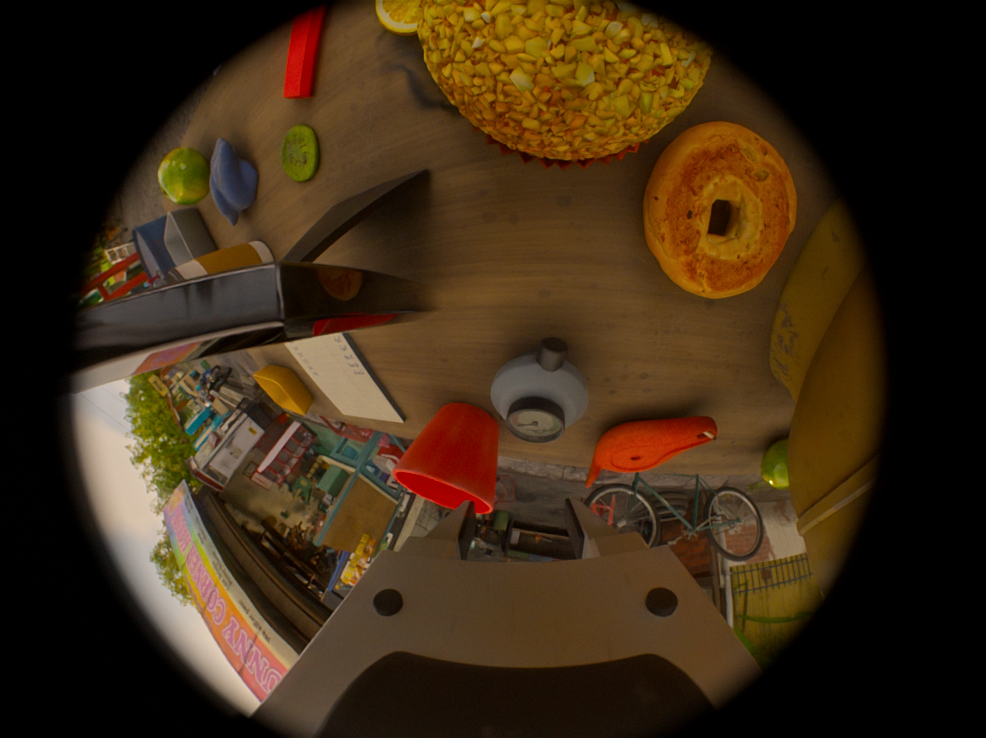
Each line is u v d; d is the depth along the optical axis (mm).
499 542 4474
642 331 136
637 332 138
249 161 98
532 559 3688
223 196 101
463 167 98
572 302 139
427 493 247
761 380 118
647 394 171
